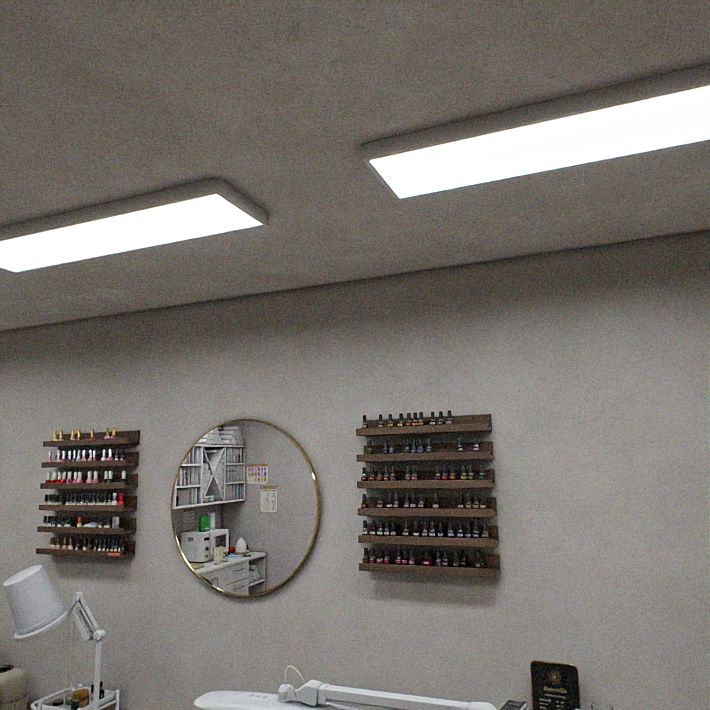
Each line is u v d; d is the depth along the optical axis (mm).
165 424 3146
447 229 2246
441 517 2532
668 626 2167
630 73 1351
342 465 2736
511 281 2571
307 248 2411
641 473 2274
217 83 1352
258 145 1620
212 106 1439
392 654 2523
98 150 1627
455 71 1330
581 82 1380
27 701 3117
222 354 3077
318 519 2719
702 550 2163
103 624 3103
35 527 3378
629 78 1369
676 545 2196
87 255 2307
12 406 3591
